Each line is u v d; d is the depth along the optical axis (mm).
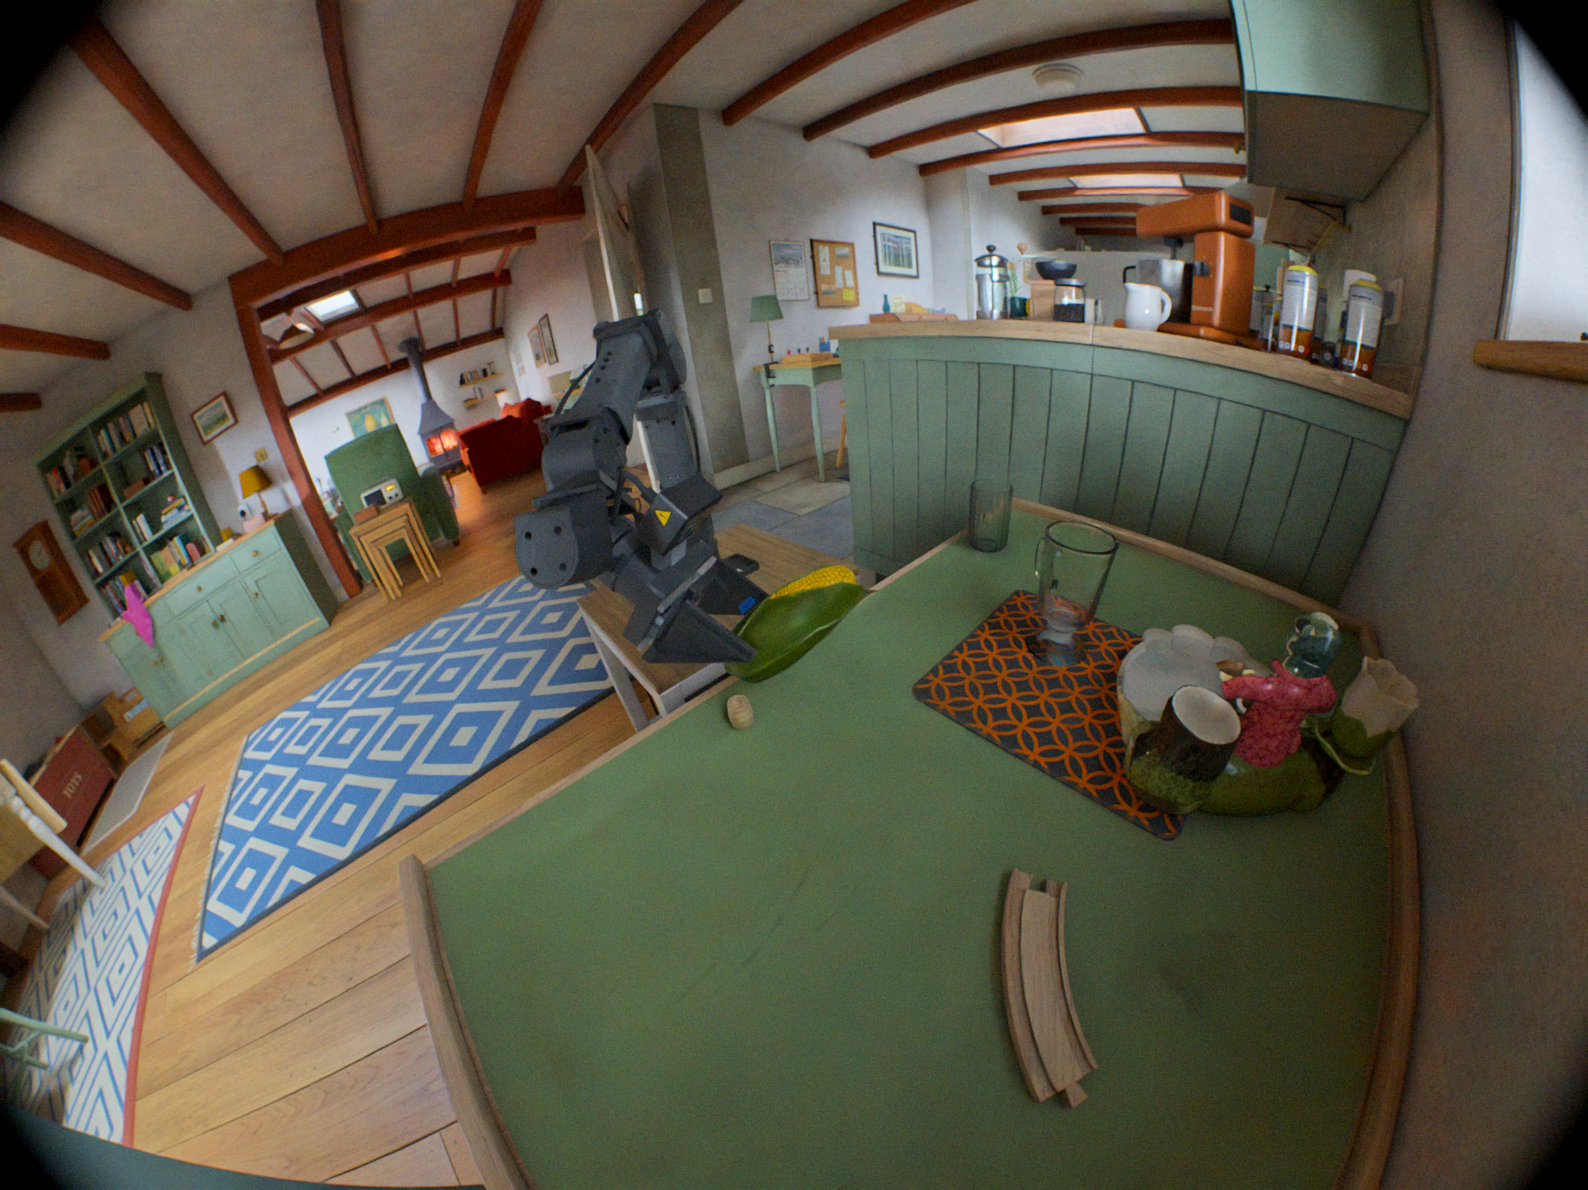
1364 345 314
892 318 2964
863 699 445
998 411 939
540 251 3401
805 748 403
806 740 410
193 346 1052
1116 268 1860
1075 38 831
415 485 2448
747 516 2416
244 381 1414
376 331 3963
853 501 1455
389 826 921
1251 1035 132
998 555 654
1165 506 739
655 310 458
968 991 217
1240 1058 124
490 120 1105
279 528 1725
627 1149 148
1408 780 191
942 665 467
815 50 1182
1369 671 195
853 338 1111
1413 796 180
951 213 2902
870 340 1092
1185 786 257
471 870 308
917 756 379
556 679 1415
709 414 2618
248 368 1402
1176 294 682
